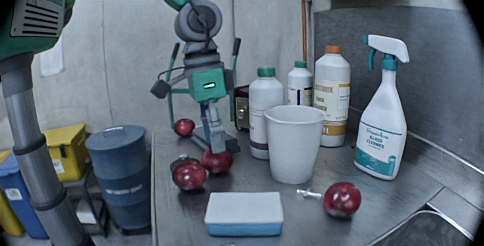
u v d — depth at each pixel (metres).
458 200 0.276
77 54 1.277
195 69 0.369
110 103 1.472
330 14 0.637
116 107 1.496
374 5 0.464
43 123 1.318
